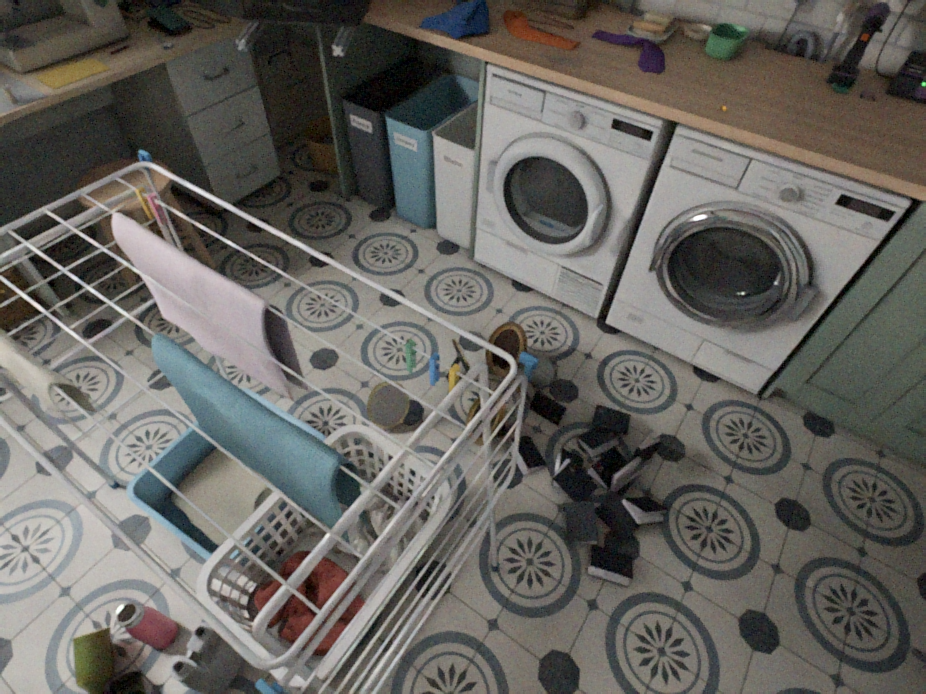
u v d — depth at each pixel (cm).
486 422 80.5
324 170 278.4
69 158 237.6
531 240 203.4
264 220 252.5
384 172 243.6
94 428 178.6
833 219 142.2
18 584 146.9
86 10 184.9
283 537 157.4
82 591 146.2
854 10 156.9
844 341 162.9
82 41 187.6
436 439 180.1
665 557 157.2
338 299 220.7
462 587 150.1
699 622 146.2
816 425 188.6
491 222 215.5
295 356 108.3
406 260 237.5
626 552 157.8
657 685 136.4
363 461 174.0
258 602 138.5
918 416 164.5
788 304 160.1
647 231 177.2
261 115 240.6
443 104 250.8
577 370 201.0
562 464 168.7
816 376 176.0
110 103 234.4
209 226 248.3
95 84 178.5
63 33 183.1
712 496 170.1
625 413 183.6
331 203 262.7
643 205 186.9
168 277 106.9
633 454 170.5
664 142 167.0
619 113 157.5
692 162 154.1
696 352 203.9
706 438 183.7
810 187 140.5
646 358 205.7
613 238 186.6
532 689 135.0
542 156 177.7
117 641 138.9
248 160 245.9
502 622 144.6
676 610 148.0
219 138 228.4
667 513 165.9
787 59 170.0
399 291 225.1
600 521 163.6
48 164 231.9
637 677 137.4
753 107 148.1
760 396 196.0
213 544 155.1
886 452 182.4
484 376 91.1
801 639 144.3
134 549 66.1
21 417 180.4
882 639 144.9
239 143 237.8
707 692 135.8
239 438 92.1
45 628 140.2
